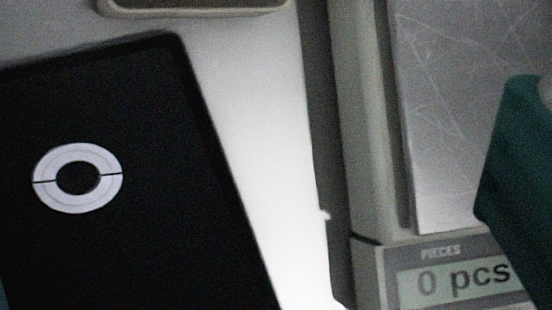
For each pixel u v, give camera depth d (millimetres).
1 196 492
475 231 544
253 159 555
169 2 540
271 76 564
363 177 539
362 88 528
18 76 500
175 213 527
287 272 558
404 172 527
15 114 498
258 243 545
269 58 564
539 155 62
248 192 552
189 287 526
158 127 527
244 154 553
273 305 544
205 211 533
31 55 512
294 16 572
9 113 497
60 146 497
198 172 533
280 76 566
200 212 532
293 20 572
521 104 67
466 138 525
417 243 543
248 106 557
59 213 503
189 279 527
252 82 559
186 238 528
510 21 543
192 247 529
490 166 72
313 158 570
